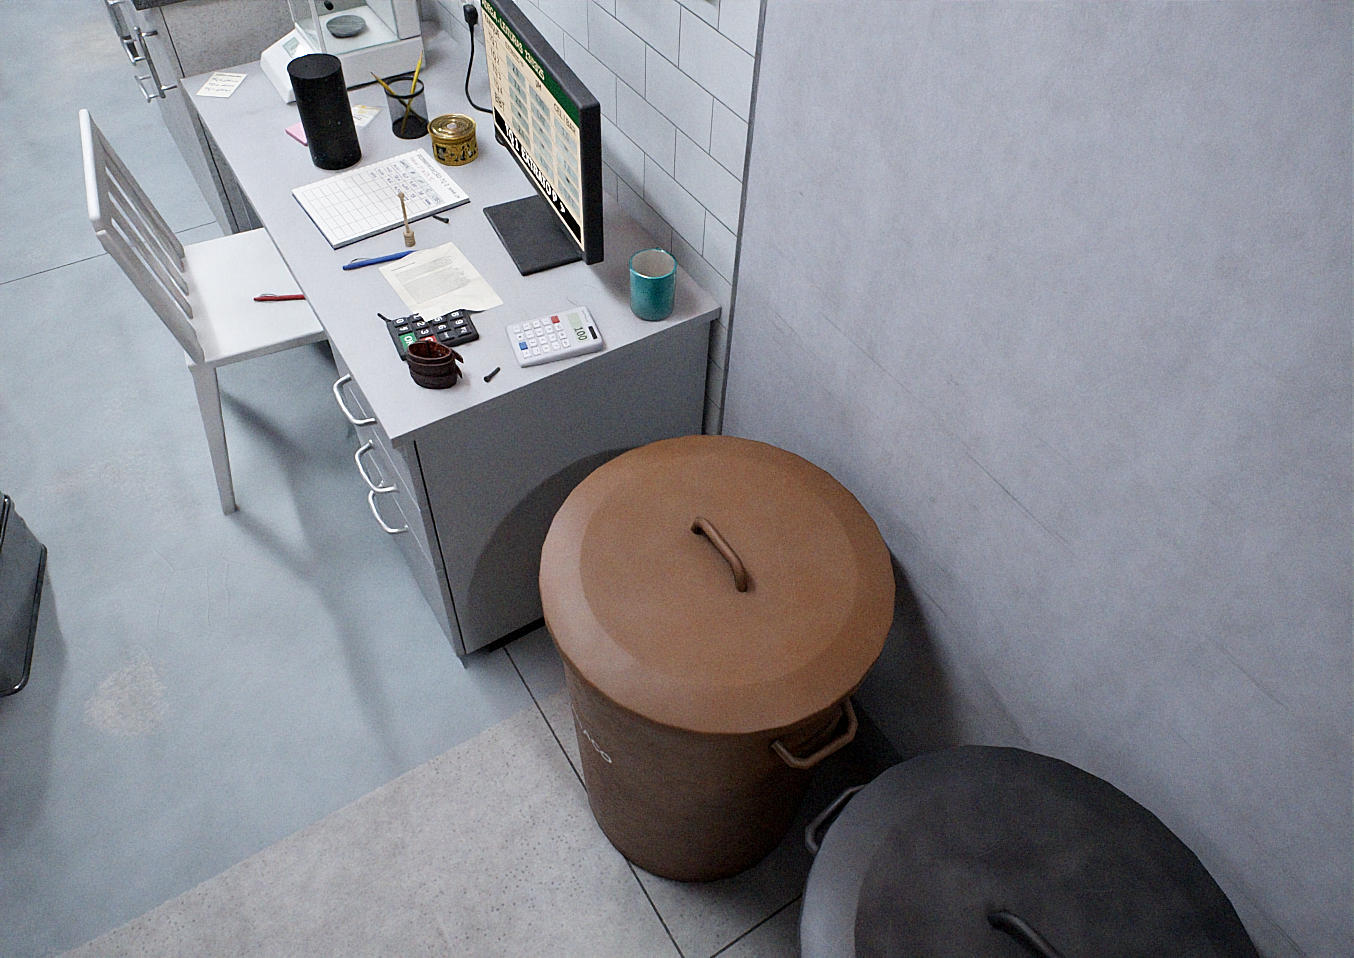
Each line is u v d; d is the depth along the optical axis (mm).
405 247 1808
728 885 1778
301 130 2050
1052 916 1075
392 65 2192
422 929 1717
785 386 1635
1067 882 1101
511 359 1614
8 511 2077
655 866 1741
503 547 1858
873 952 1050
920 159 1158
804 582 1366
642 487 1475
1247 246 853
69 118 3471
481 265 1778
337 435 2491
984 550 1339
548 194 1713
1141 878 1108
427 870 1783
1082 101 940
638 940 1712
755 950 1706
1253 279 860
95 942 1691
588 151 1486
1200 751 1133
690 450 1535
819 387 1544
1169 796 1207
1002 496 1264
